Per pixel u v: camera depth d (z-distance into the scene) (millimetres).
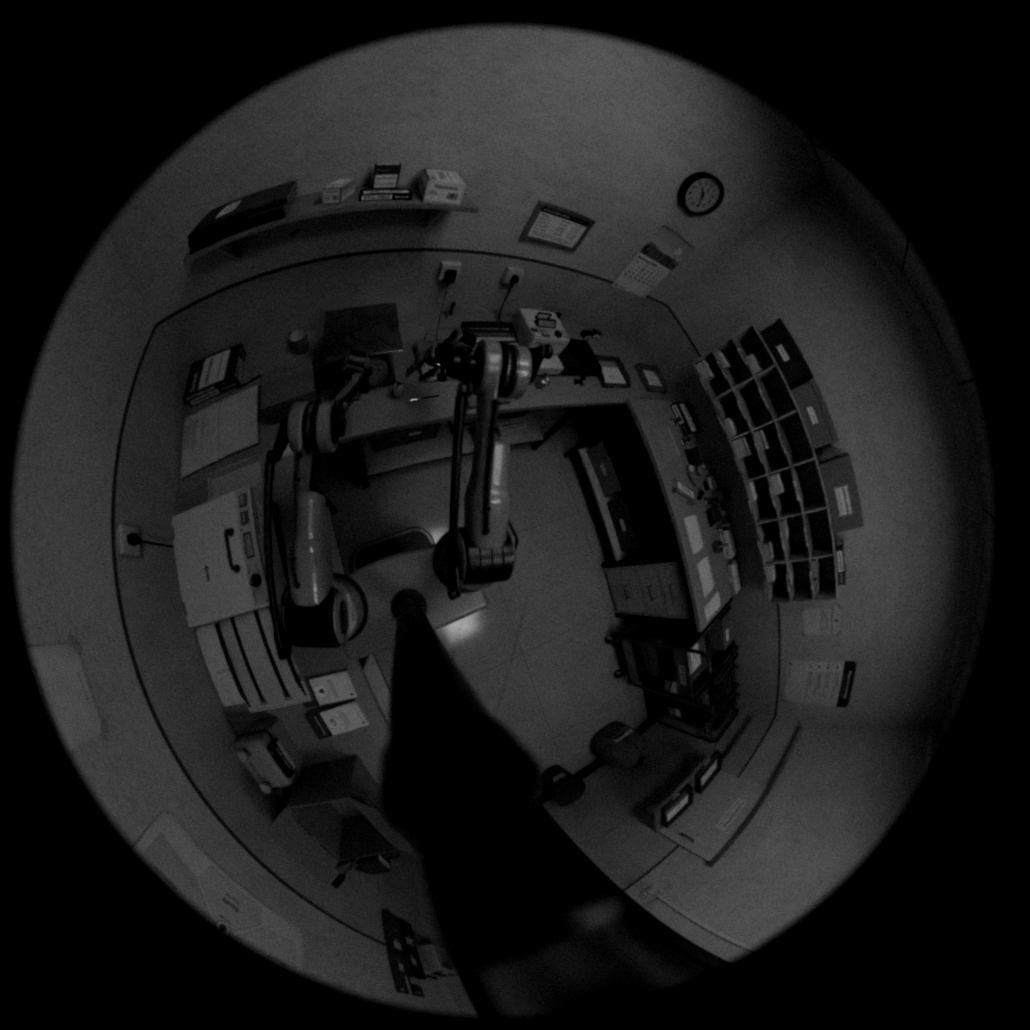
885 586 502
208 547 484
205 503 495
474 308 1214
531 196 598
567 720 1808
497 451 465
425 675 131
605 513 2005
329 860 324
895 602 418
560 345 1177
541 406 1256
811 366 740
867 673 520
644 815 1047
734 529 1533
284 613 368
